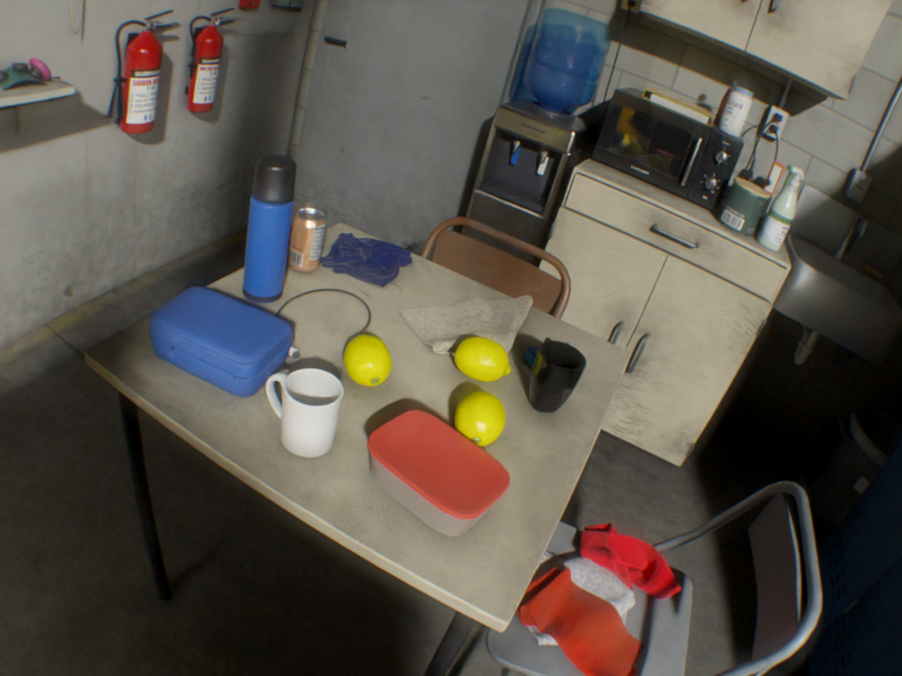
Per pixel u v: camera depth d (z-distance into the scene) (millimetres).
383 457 745
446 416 939
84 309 2046
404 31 2300
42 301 1857
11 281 1681
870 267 1940
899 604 1136
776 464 2335
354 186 2735
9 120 1417
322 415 751
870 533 1431
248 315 898
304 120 2693
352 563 1507
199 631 1213
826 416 2298
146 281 2306
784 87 1852
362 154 2644
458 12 2172
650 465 2141
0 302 1666
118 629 1137
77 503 1375
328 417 761
